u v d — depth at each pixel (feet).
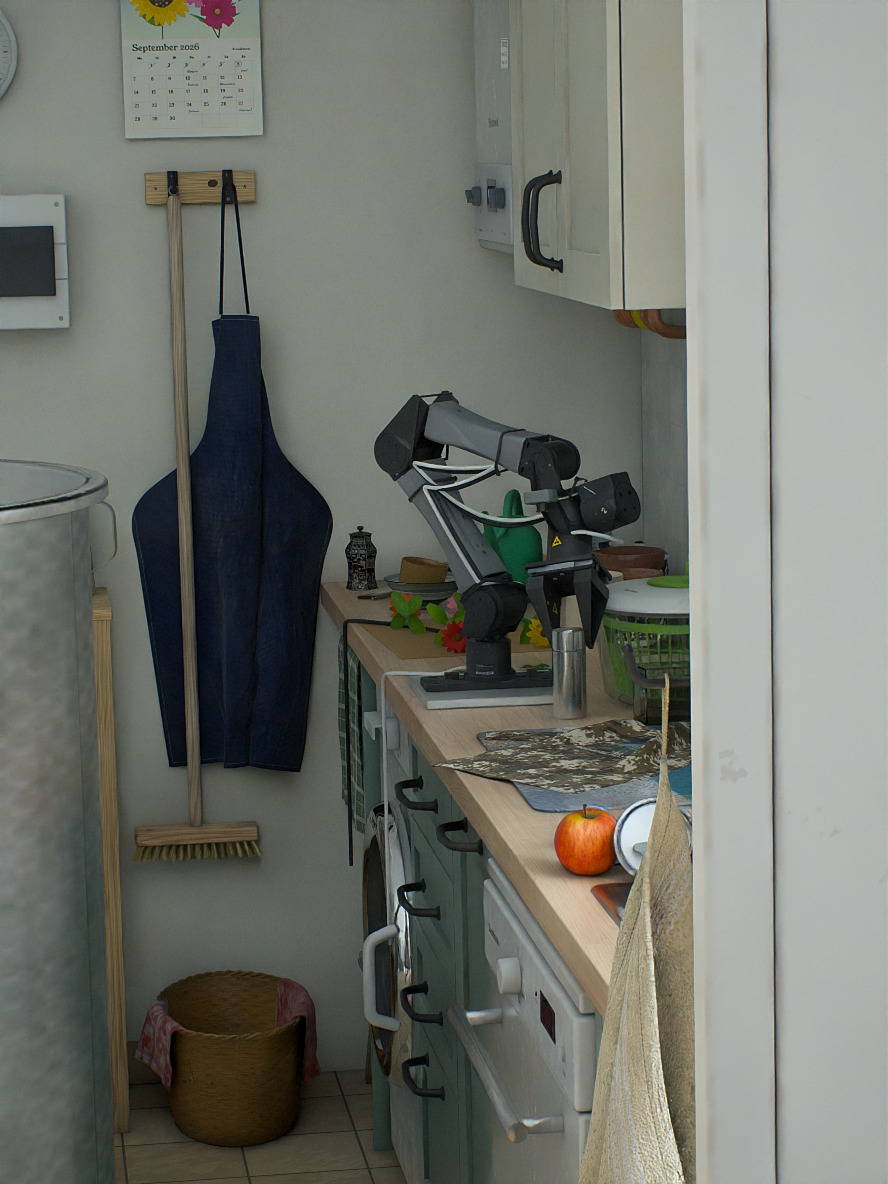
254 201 17.523
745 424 2.681
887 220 2.674
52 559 10.463
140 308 17.576
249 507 17.516
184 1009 17.920
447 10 17.583
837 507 2.704
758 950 2.751
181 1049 16.987
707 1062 2.764
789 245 2.665
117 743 17.912
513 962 10.941
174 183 17.262
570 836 10.556
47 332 17.520
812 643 2.718
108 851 17.061
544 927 10.375
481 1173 12.846
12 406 17.552
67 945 10.653
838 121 2.655
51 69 17.316
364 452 17.876
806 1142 2.784
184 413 17.501
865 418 2.696
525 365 17.937
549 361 17.954
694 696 2.745
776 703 2.725
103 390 17.612
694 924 2.786
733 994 2.754
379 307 17.769
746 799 2.730
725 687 2.712
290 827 18.129
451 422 13.987
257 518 17.566
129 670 17.862
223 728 17.846
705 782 2.726
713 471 2.683
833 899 2.755
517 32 15.493
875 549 2.714
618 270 13.322
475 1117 12.957
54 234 17.183
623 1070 6.801
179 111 17.399
